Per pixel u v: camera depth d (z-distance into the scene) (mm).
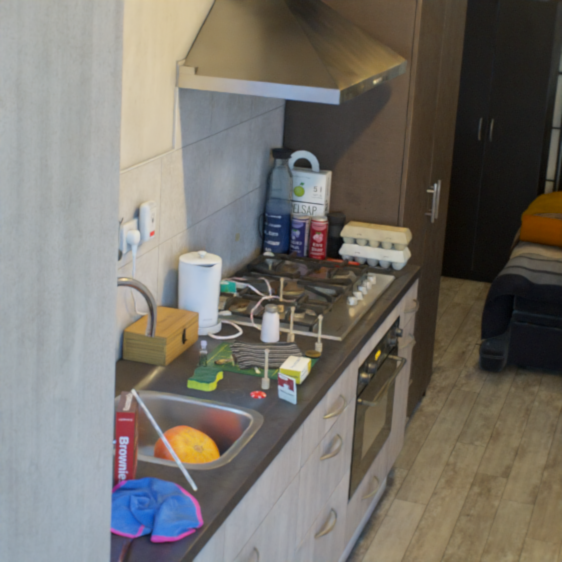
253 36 3759
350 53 3928
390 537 4561
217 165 4123
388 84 4616
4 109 1600
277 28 3770
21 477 1784
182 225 3888
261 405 3279
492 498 4919
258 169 4549
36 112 1682
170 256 3826
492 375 6250
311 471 3470
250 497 2922
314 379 3484
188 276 3745
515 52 7417
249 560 2986
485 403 5882
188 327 3647
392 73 4181
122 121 3374
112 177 1944
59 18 1709
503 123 7534
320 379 3487
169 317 3657
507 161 7579
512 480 5089
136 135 3476
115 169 1951
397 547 4492
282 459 3154
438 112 5148
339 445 3770
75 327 1889
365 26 4593
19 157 1654
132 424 2719
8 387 1710
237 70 3662
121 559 2447
